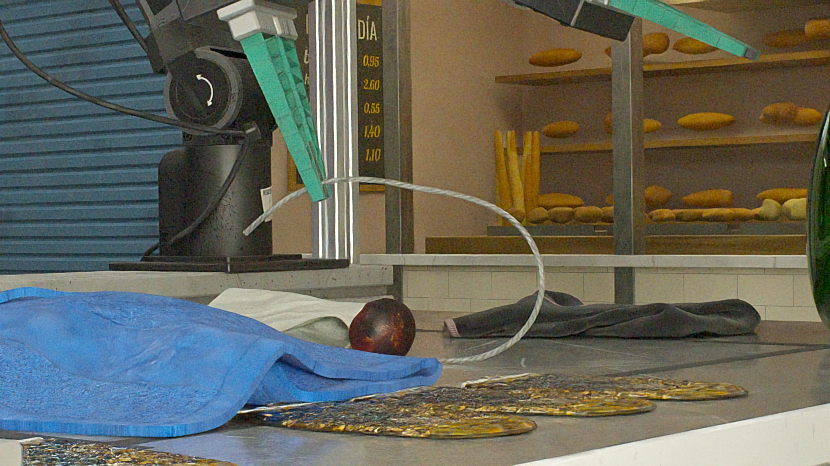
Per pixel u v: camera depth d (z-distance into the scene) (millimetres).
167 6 1314
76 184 7912
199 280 1219
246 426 654
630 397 710
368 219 8095
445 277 6491
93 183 7833
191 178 1305
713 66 7888
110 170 7771
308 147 936
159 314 742
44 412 662
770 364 891
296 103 946
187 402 660
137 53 7626
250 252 1299
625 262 5953
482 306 6380
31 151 8117
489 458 560
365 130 8047
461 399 711
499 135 8090
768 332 1129
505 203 8090
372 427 625
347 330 1079
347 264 1331
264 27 921
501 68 8853
